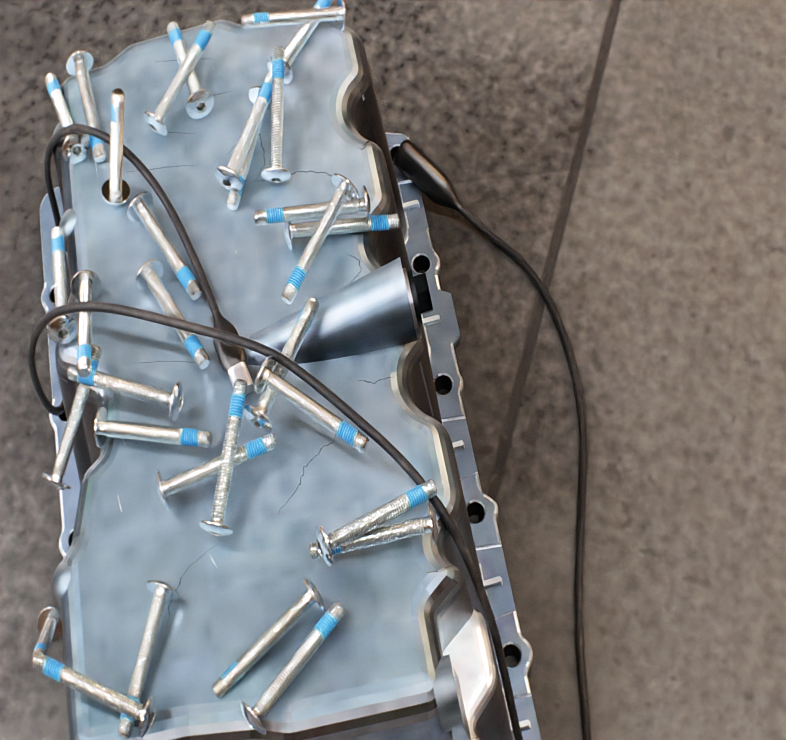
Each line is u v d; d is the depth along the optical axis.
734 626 0.682
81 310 0.623
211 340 0.632
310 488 0.597
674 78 0.829
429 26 0.861
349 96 0.689
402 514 0.588
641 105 0.823
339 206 0.630
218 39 0.708
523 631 0.691
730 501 0.711
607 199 0.796
